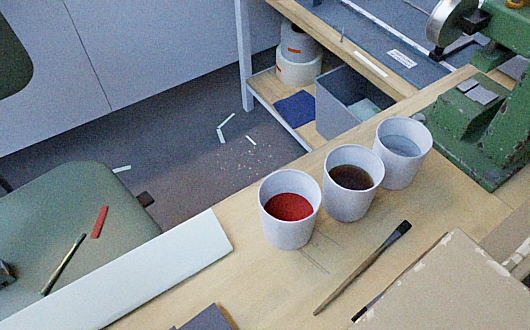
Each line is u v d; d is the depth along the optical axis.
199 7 1.447
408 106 0.613
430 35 0.438
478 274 0.138
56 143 1.673
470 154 0.531
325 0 1.097
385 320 0.144
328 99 1.270
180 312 0.403
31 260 0.782
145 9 1.326
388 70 0.912
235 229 0.467
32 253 0.792
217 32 1.572
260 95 1.602
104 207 0.860
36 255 0.790
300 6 1.096
